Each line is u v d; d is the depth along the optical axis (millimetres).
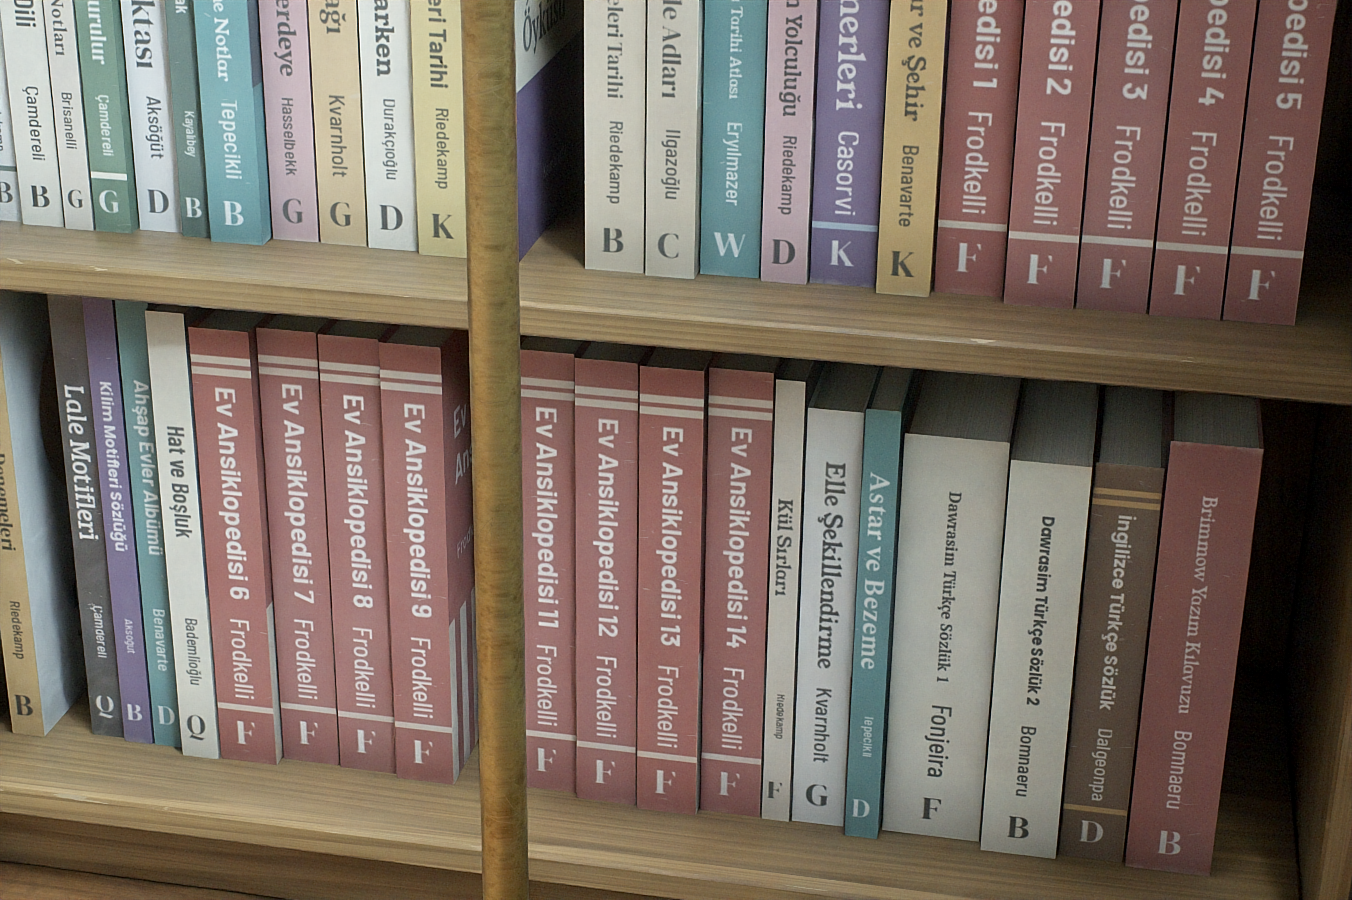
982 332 1106
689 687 1267
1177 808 1238
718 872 1248
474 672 1348
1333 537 1246
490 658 852
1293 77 1073
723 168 1153
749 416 1202
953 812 1275
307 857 1337
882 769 1272
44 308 1316
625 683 1278
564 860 1259
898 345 1105
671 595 1246
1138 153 1102
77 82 1196
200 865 1355
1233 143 1089
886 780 1275
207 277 1166
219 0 1160
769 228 1157
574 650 1282
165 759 1347
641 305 1134
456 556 1286
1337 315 1134
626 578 1251
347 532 1277
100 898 1352
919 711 1254
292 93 1185
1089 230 1122
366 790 1319
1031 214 1122
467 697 1338
